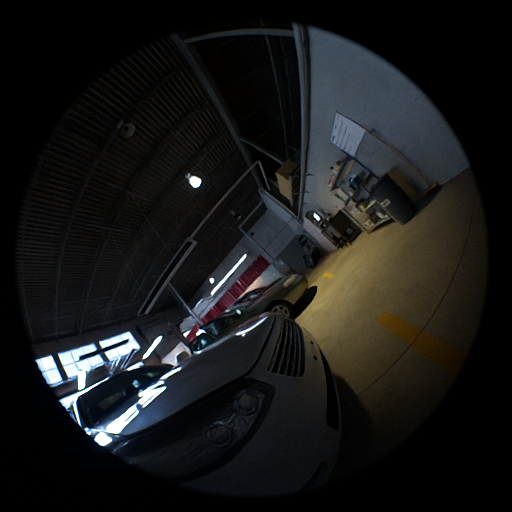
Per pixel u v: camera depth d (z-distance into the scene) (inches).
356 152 84.32
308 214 250.87
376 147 66.73
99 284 213.86
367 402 22.20
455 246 24.08
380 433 12.45
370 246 105.86
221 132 204.38
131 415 14.40
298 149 406.45
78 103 41.85
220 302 459.37
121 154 123.76
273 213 569.51
